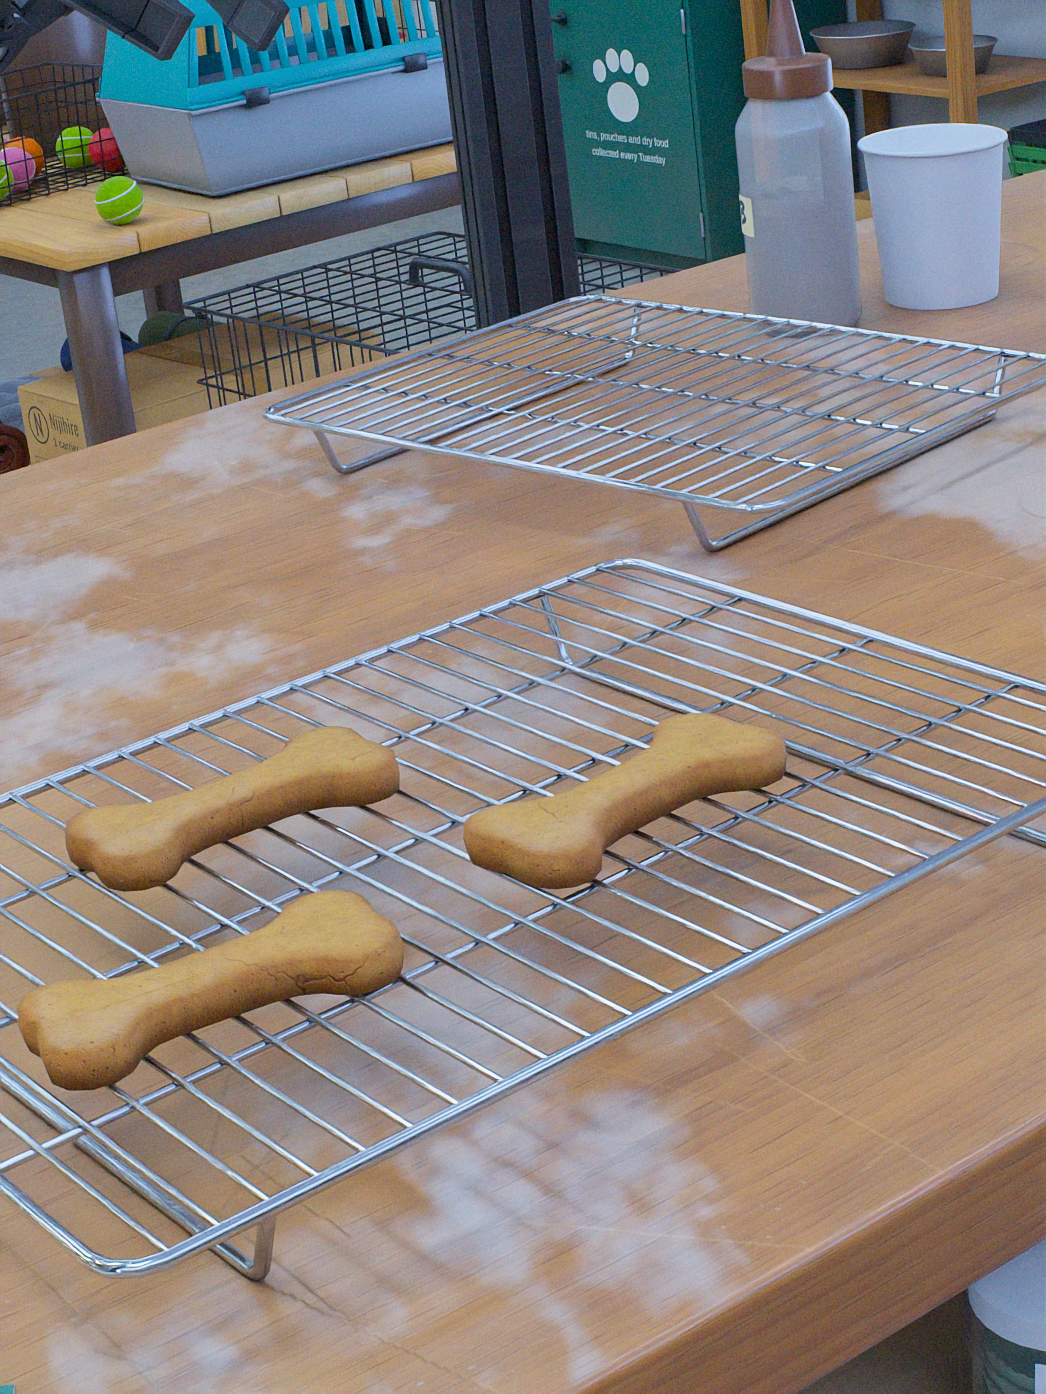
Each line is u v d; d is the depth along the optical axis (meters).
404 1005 0.674
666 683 0.856
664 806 0.691
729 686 0.847
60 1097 0.651
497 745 0.755
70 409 3.547
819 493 1.007
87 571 1.043
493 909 0.659
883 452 0.965
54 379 3.672
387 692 0.879
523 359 1.268
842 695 0.828
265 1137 0.567
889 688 0.828
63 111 3.909
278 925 0.635
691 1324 0.532
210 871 0.698
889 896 0.696
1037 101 4.713
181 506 1.110
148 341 4.476
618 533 1.004
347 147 3.461
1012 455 1.036
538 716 0.843
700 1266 0.549
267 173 3.409
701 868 0.726
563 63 5.164
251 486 1.124
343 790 0.721
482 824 0.677
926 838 0.725
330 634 0.939
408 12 3.445
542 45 1.521
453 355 1.184
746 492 1.032
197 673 0.919
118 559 1.052
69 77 3.898
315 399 1.135
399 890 0.737
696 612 0.913
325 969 0.620
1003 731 0.786
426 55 3.468
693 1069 0.625
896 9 4.938
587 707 0.845
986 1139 0.580
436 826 0.774
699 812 0.760
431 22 3.465
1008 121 4.795
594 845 0.661
